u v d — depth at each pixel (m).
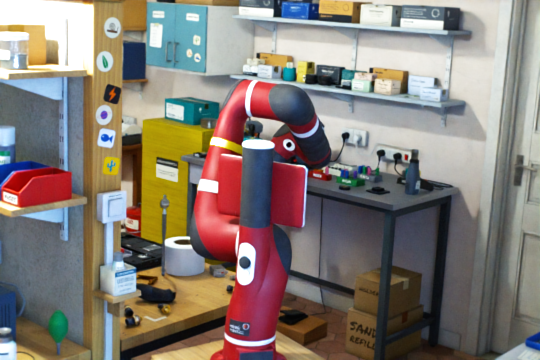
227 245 2.335
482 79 4.355
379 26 4.420
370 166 4.880
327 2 4.641
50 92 2.373
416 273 4.554
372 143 4.851
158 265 3.262
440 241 4.553
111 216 2.413
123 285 2.423
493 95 4.309
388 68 4.716
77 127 2.400
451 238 4.594
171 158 5.332
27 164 2.456
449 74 4.461
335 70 4.858
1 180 2.402
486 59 4.326
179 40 5.166
